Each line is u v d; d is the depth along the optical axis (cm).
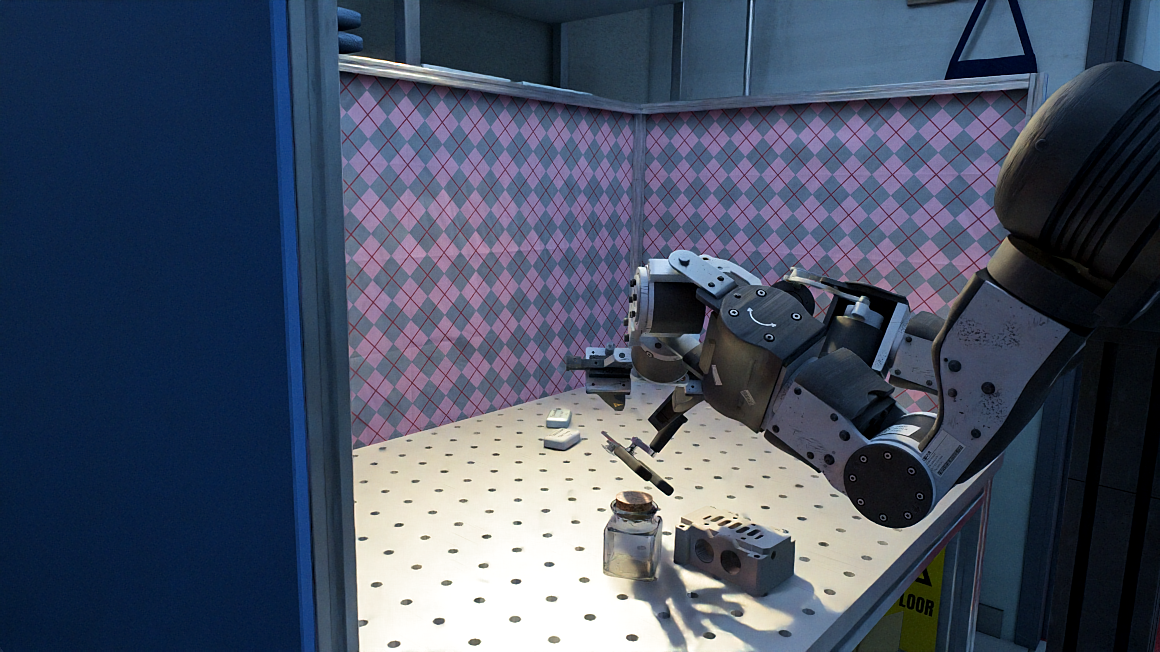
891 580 87.7
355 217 116.9
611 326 168.8
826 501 104.2
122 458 40.8
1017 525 199.3
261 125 27.0
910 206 132.2
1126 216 38.0
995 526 202.7
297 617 29.6
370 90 116.2
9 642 65.5
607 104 156.2
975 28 191.9
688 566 85.3
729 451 124.0
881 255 136.4
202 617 36.0
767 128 147.8
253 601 32.1
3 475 59.6
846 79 214.0
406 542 90.1
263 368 29.1
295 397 28.1
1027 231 42.6
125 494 41.2
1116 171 37.9
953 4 194.5
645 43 252.4
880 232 136.1
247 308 29.3
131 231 36.2
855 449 50.8
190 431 34.4
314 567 29.7
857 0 209.6
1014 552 200.5
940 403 47.4
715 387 59.9
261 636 32.0
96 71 36.7
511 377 147.0
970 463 46.8
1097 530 55.1
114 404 40.6
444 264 131.2
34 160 44.8
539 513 98.8
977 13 187.1
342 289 29.1
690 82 246.0
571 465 116.4
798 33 221.3
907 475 48.5
